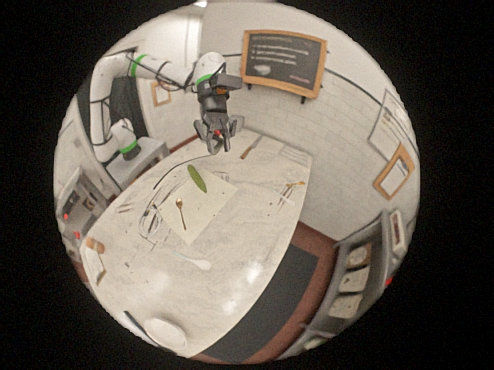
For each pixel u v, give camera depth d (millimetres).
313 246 1108
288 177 569
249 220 410
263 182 534
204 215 408
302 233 1233
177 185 487
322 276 825
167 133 1782
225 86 210
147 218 366
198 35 803
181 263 285
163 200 429
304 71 398
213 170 563
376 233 551
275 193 497
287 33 230
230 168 580
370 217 580
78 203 536
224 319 172
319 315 367
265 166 610
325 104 468
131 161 525
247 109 808
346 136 492
